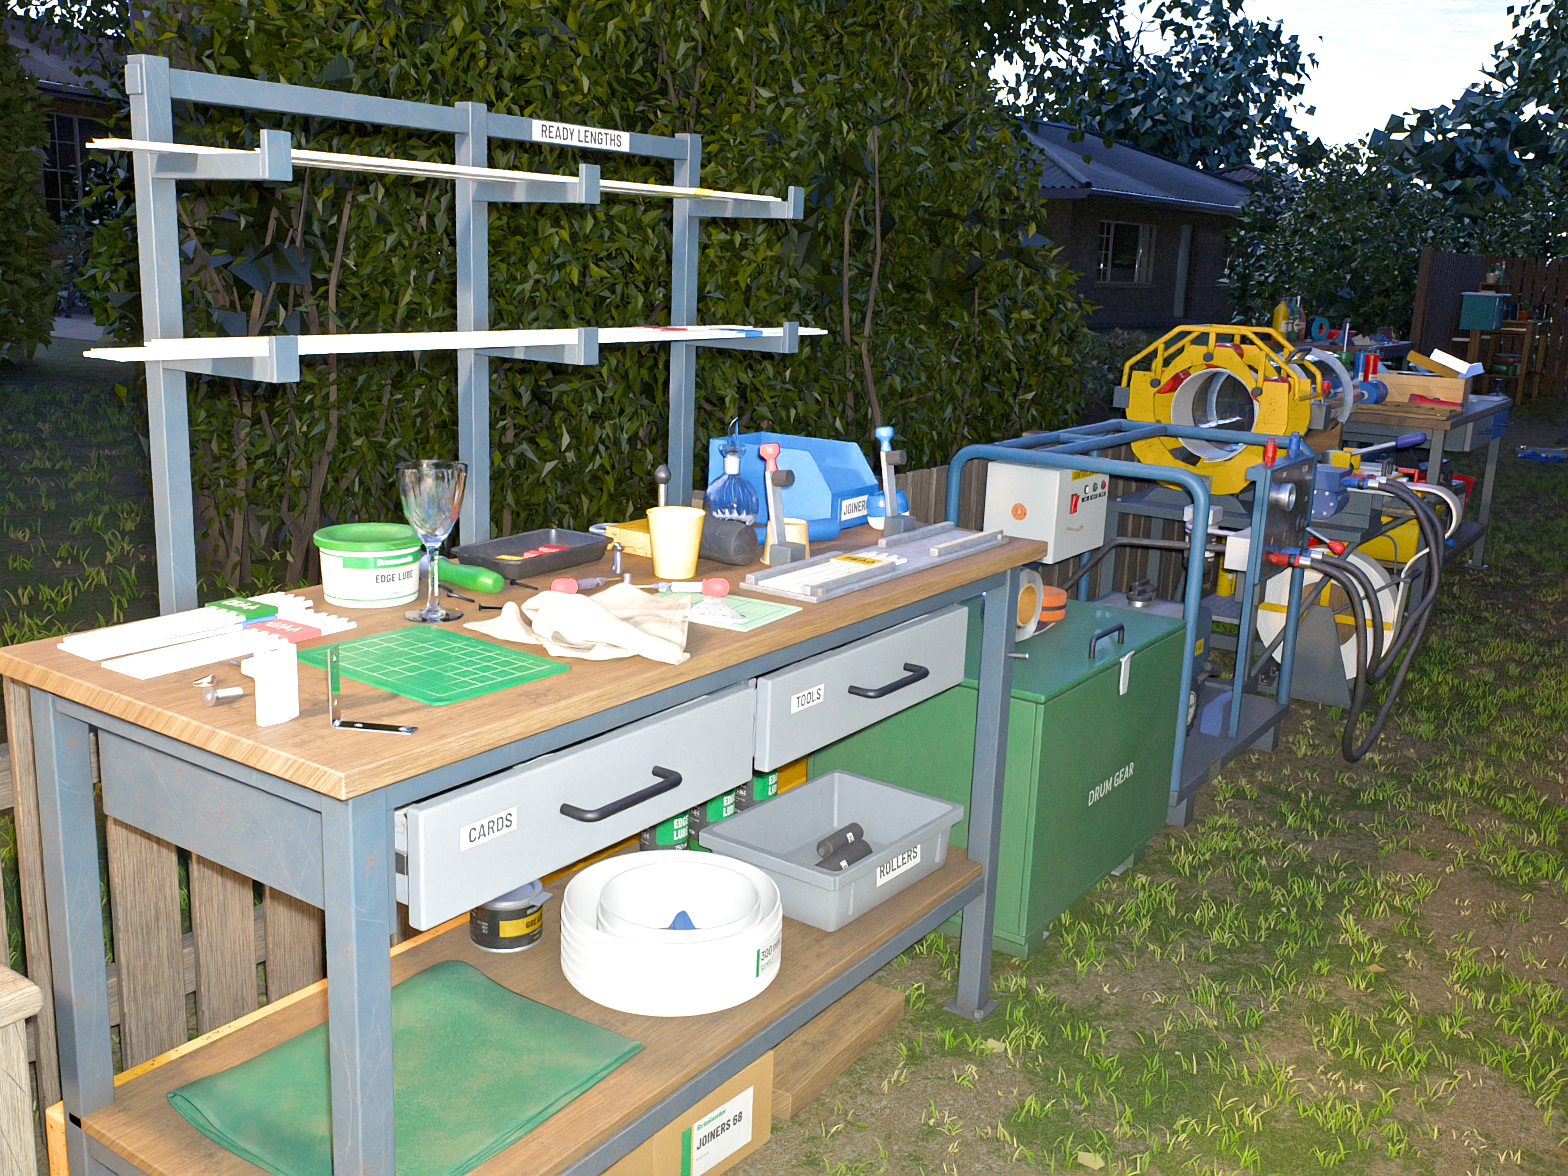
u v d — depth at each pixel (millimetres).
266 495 5053
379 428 5014
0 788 1763
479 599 1738
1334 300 14026
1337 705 4166
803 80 5822
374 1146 1291
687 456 2348
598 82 5153
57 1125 1738
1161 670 2882
